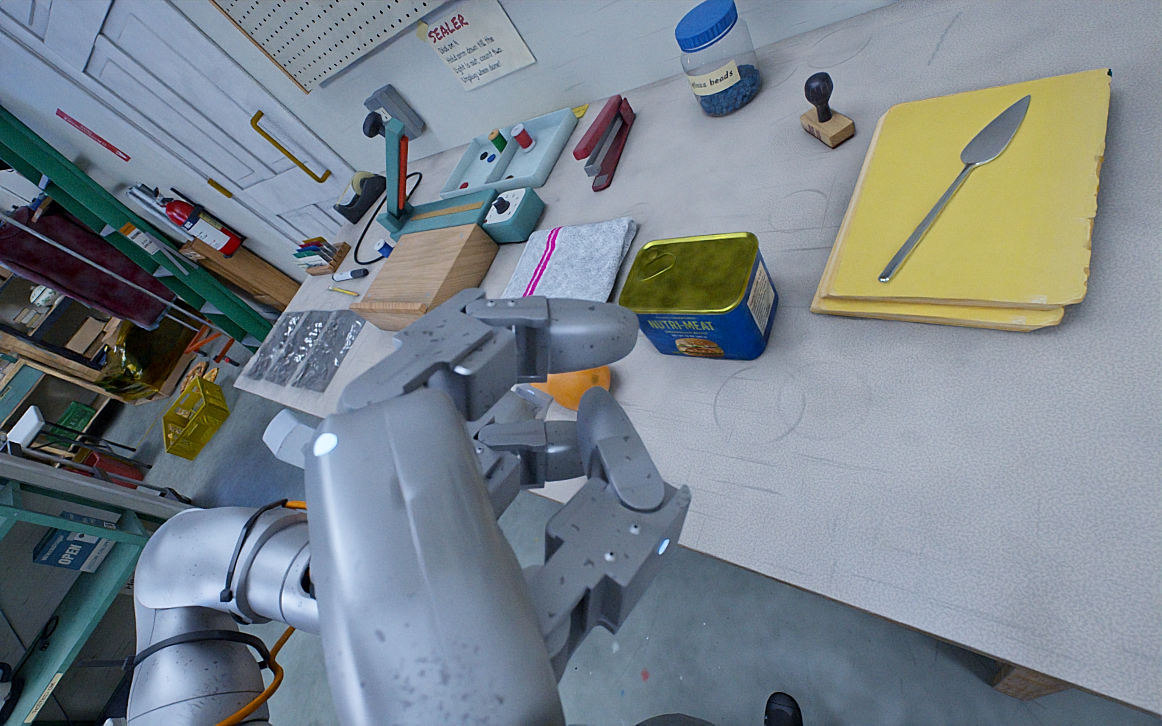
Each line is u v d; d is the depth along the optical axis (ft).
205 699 0.927
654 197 2.221
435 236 2.783
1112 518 0.953
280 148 4.702
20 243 10.186
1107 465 0.994
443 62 3.208
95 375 16.595
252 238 7.952
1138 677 0.843
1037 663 0.912
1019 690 2.389
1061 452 1.041
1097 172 1.187
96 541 6.737
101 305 11.130
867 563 1.126
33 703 5.783
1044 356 1.141
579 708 4.131
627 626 4.255
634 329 0.543
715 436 1.482
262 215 6.896
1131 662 0.854
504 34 2.835
